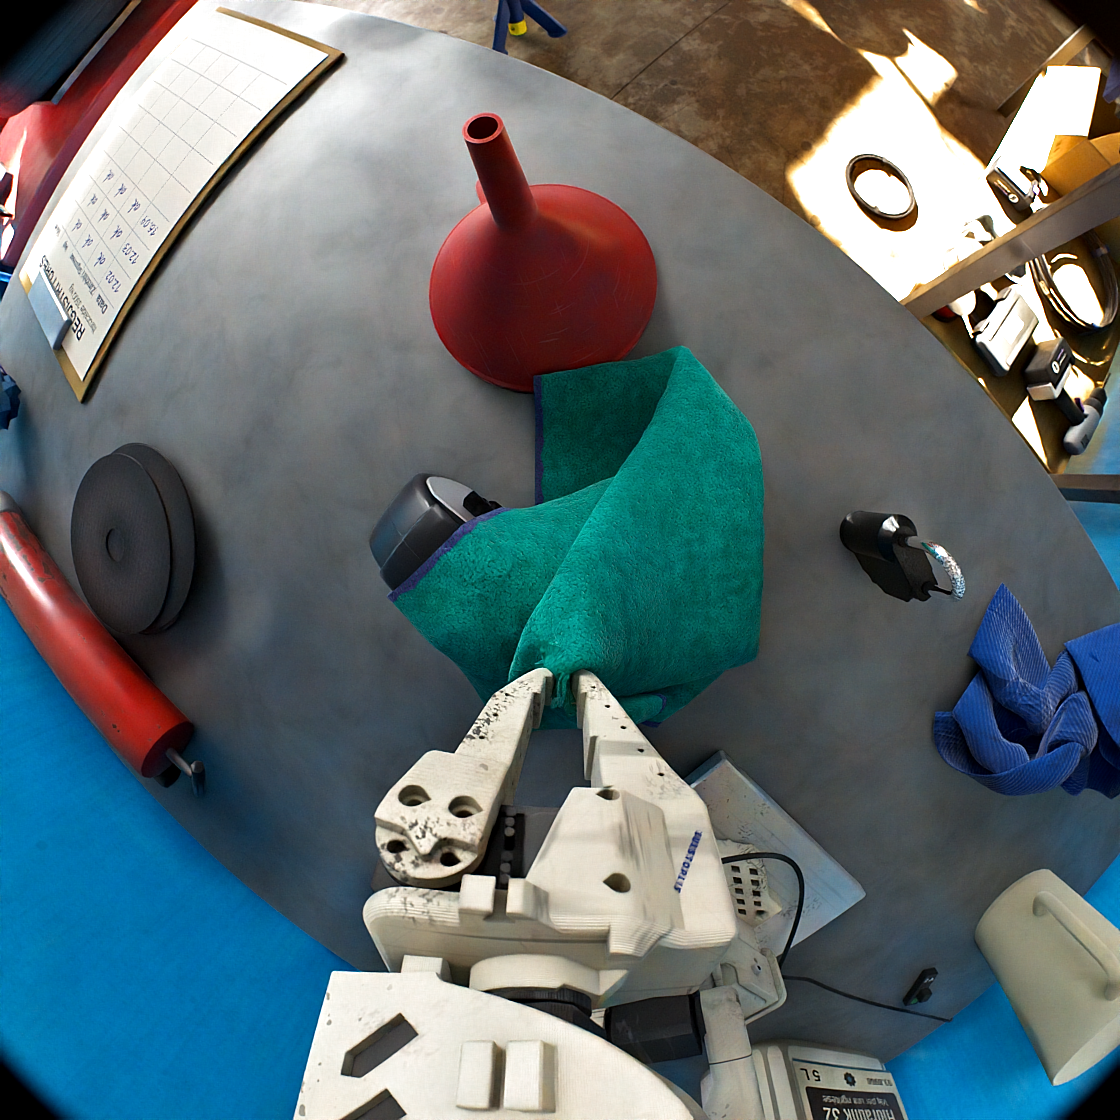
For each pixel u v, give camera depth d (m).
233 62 0.218
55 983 0.142
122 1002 0.168
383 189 0.233
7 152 0.511
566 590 0.163
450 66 0.217
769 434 0.233
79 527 0.269
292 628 0.273
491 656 0.172
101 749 0.309
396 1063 0.052
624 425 0.235
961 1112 0.245
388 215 0.235
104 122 0.237
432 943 0.069
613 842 0.080
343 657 0.272
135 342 0.261
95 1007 0.151
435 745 0.274
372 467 0.255
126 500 0.260
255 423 0.259
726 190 0.216
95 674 0.248
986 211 0.682
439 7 0.945
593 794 0.091
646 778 0.110
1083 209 0.283
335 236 0.239
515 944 0.068
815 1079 0.241
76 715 0.310
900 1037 0.283
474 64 0.215
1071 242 0.659
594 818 0.085
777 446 0.234
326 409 0.254
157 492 0.256
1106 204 0.250
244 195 0.240
